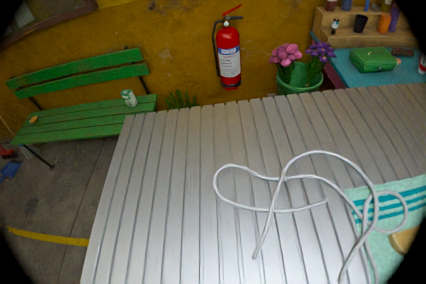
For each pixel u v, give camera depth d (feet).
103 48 4.368
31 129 5.181
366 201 1.464
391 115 1.974
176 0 3.605
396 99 2.096
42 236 4.677
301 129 2.057
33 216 5.088
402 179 1.545
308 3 3.549
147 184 1.939
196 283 1.367
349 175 1.697
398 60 2.988
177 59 4.605
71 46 4.292
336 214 1.498
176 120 2.428
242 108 2.375
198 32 4.102
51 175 5.927
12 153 6.564
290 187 1.703
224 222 1.612
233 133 2.163
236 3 3.633
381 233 1.326
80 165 5.994
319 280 1.248
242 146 2.045
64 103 5.716
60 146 6.675
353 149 1.834
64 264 4.184
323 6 3.565
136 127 2.456
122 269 1.487
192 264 1.452
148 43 4.297
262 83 5.091
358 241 1.313
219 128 2.238
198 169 1.955
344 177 1.669
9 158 6.697
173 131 2.318
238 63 4.135
